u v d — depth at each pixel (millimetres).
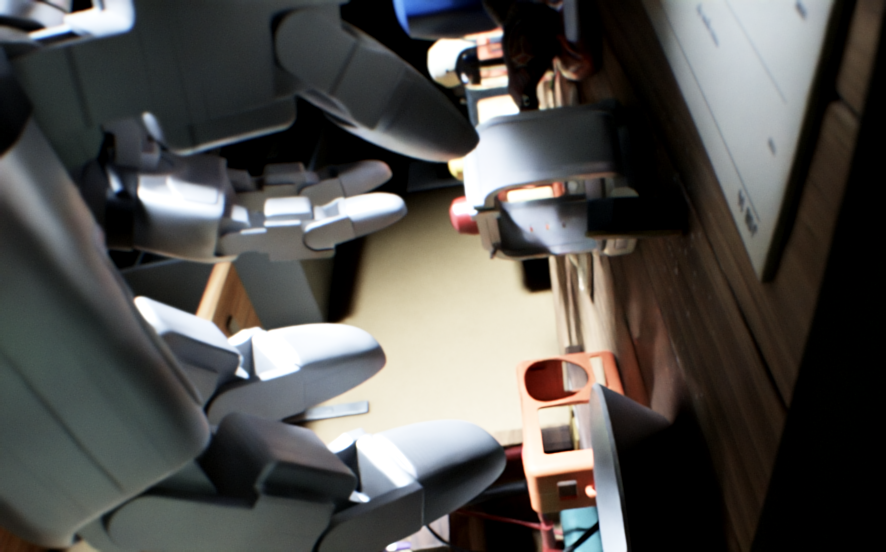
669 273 192
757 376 129
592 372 321
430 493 160
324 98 130
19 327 80
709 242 150
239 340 190
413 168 1302
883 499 70
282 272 930
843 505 80
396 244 1146
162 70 96
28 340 81
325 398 195
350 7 4999
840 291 73
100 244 99
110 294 89
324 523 139
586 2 249
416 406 902
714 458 171
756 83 101
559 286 737
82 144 97
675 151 165
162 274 904
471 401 901
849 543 79
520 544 759
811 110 86
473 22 304
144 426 97
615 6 209
